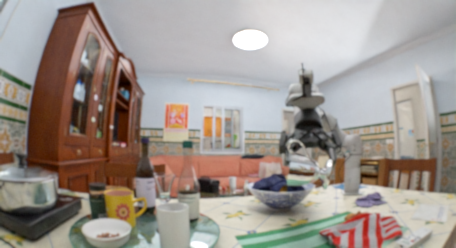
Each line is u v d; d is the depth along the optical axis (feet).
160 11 6.449
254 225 1.990
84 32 3.524
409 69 7.568
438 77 5.803
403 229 1.274
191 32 8.320
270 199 2.294
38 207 0.890
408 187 2.848
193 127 13.757
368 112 10.825
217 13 6.997
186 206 1.314
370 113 10.662
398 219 1.541
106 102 6.055
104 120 5.980
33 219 0.768
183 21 7.370
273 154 15.458
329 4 5.952
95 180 5.038
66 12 3.110
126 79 8.681
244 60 11.661
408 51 7.422
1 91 1.543
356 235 1.366
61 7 3.063
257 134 15.190
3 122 1.710
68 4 3.360
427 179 4.897
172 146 13.141
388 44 7.821
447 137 5.460
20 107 2.326
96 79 4.944
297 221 2.044
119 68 6.682
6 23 1.111
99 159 5.324
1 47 1.222
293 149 1.394
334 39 8.487
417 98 9.603
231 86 14.931
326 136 1.401
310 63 11.679
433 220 1.182
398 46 7.716
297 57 10.973
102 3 5.039
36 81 2.812
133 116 10.184
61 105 3.109
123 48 8.907
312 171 1.127
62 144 3.189
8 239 0.460
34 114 2.779
